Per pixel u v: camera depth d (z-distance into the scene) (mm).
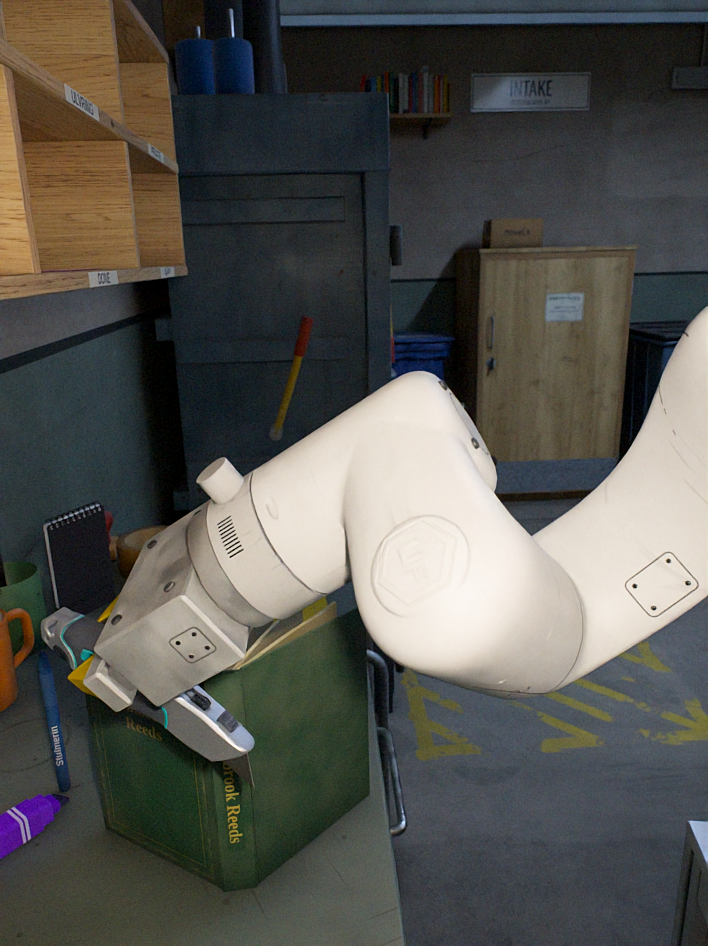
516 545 266
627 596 335
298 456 339
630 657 2559
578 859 1716
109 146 727
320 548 330
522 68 4079
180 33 2531
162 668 350
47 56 701
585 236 4367
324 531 326
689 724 2191
